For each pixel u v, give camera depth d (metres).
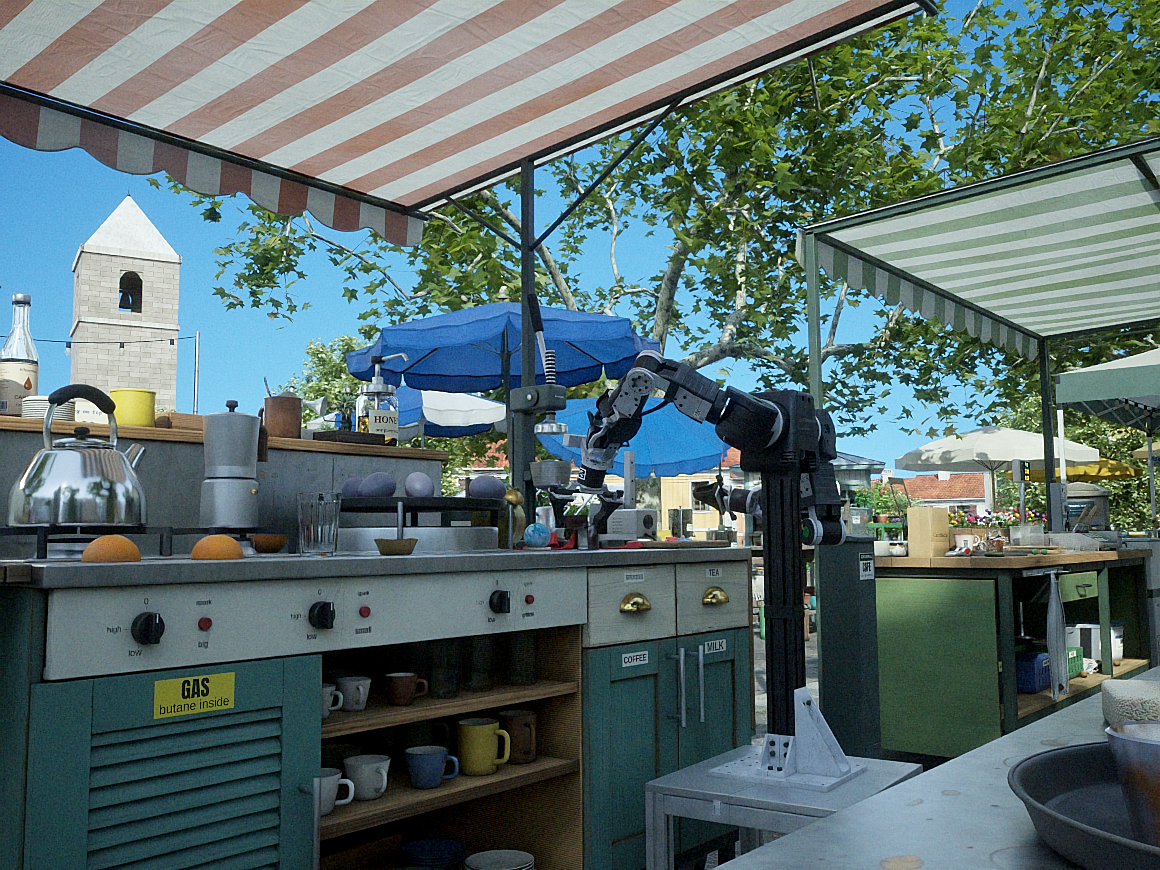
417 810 1.780
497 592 1.911
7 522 1.562
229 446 1.806
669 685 2.323
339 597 1.655
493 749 2.005
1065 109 12.320
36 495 1.539
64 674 1.323
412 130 2.943
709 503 2.519
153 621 1.388
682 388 2.015
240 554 1.557
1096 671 5.077
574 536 2.446
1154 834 0.460
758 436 2.015
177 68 2.524
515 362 7.525
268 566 1.547
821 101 11.332
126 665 1.385
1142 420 10.157
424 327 5.995
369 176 3.256
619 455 8.438
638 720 2.241
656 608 2.304
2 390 1.948
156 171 2.875
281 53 2.476
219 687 1.486
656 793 2.024
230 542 1.551
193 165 2.958
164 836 1.421
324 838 1.634
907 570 4.188
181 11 2.282
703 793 1.968
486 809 2.261
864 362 14.110
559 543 2.583
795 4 2.444
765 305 16.757
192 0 2.243
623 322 6.109
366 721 1.711
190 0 2.242
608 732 2.148
